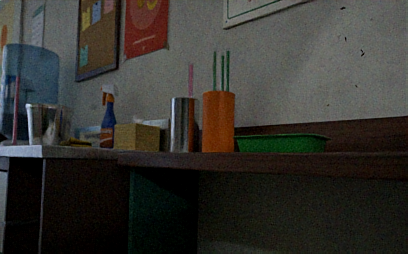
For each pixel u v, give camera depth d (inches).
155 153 26.91
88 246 32.66
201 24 40.35
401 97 24.64
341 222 27.12
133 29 50.56
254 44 34.52
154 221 32.77
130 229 30.60
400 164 14.55
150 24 47.52
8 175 39.04
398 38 25.04
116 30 53.18
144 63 48.29
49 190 29.61
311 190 29.11
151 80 46.81
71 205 31.30
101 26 57.11
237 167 20.90
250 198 33.62
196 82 40.31
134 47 50.05
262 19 34.01
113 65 53.13
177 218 35.57
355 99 26.97
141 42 48.82
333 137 27.29
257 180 33.17
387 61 25.47
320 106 29.03
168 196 34.52
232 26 36.49
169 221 34.54
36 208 41.55
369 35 26.53
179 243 35.73
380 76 25.75
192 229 37.61
